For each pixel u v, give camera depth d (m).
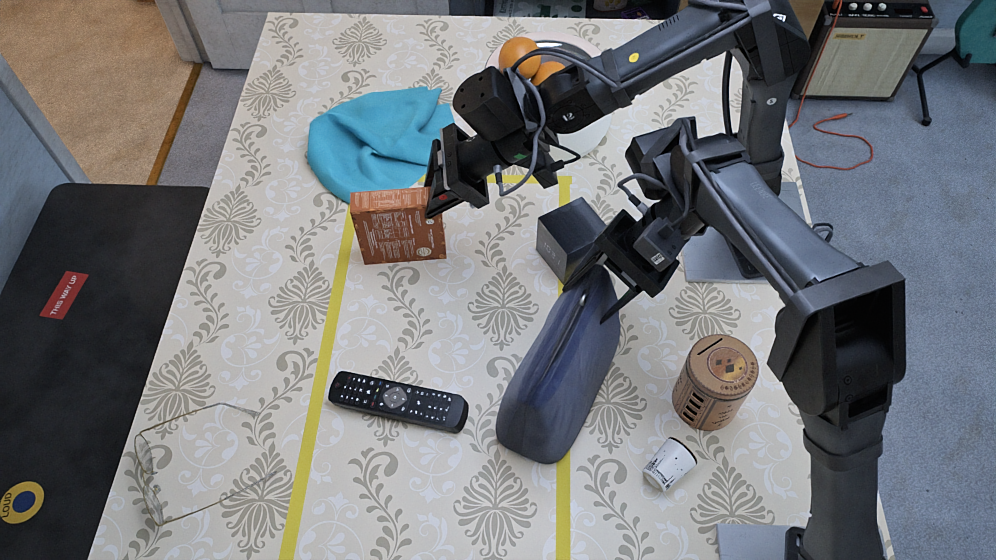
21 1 2.897
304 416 1.008
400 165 1.259
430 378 1.040
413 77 1.383
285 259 1.153
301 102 1.347
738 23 0.779
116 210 1.614
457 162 0.964
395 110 1.322
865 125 2.516
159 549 0.912
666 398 1.022
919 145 2.464
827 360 0.615
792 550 0.892
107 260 1.541
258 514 0.935
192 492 0.951
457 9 2.650
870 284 0.610
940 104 2.572
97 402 1.364
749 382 0.913
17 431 1.333
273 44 1.436
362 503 0.943
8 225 1.634
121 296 1.491
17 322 1.458
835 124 2.519
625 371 1.045
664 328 1.084
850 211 2.309
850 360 0.634
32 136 1.705
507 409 0.898
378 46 1.432
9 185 1.633
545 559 0.904
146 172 2.403
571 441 0.958
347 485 0.955
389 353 1.062
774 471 0.965
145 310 1.473
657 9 2.361
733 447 0.983
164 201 1.628
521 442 0.935
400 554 0.908
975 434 1.903
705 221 0.814
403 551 0.910
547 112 0.902
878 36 2.339
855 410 0.656
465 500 0.944
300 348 1.066
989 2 2.297
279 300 1.111
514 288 1.123
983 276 2.174
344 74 1.388
